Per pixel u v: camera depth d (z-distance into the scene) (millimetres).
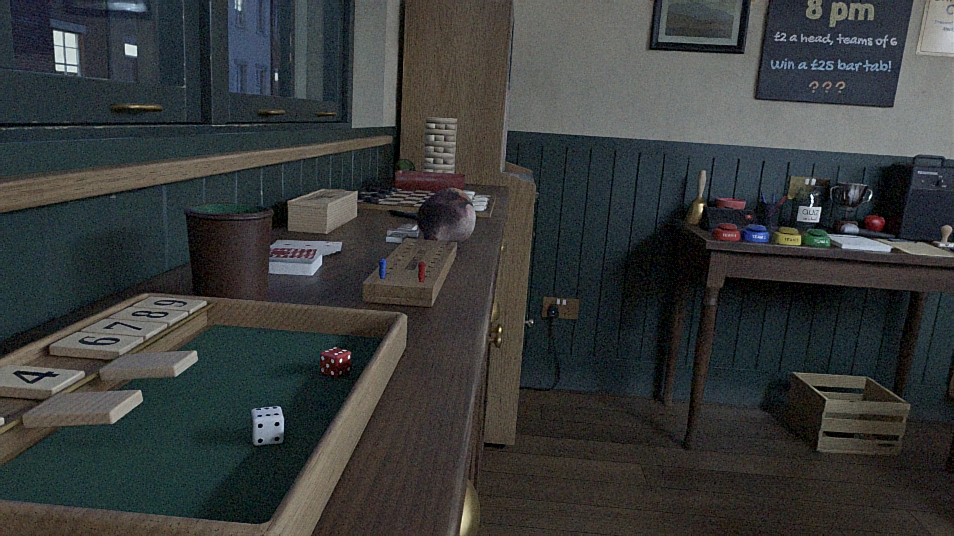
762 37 2507
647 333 2772
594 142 2620
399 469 361
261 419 353
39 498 299
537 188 2678
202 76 1011
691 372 2787
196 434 365
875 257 2146
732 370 2774
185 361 400
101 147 605
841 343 2727
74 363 418
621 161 2636
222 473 328
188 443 355
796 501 2079
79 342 432
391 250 932
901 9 2439
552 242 2720
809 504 2066
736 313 2730
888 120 2538
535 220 2707
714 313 2254
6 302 515
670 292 2730
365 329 540
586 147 2626
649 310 2751
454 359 530
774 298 2707
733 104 2563
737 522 1946
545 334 2802
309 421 388
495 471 2141
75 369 409
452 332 595
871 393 2590
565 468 2188
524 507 1952
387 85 1900
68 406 338
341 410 358
